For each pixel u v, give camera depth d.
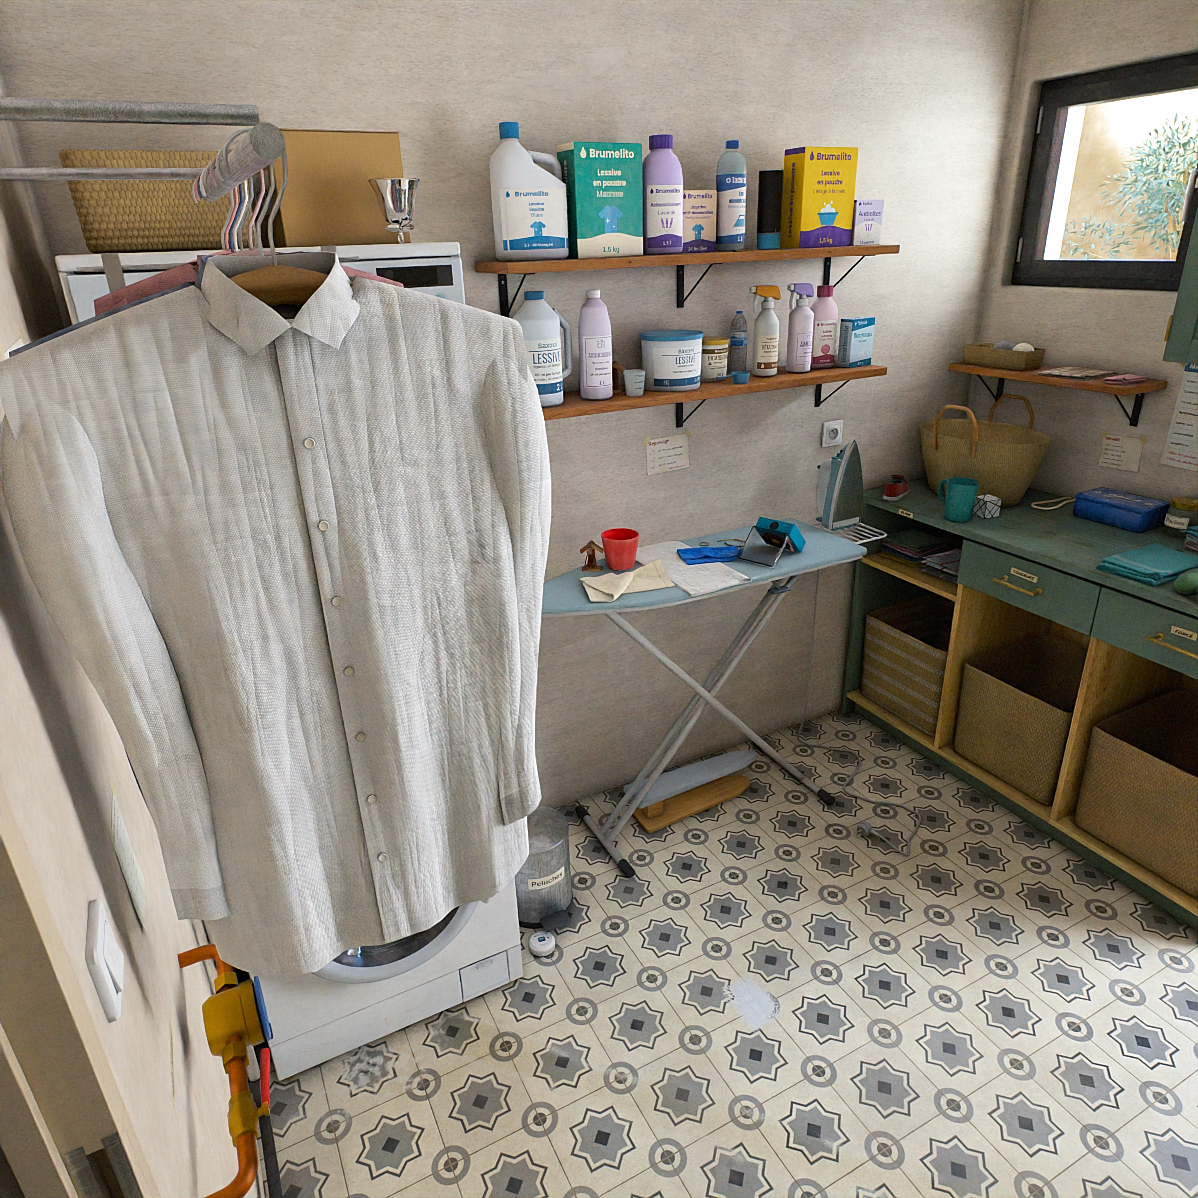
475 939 1.992
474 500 0.864
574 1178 1.670
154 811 0.822
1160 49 2.243
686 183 2.223
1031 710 2.487
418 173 1.912
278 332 0.705
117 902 0.900
